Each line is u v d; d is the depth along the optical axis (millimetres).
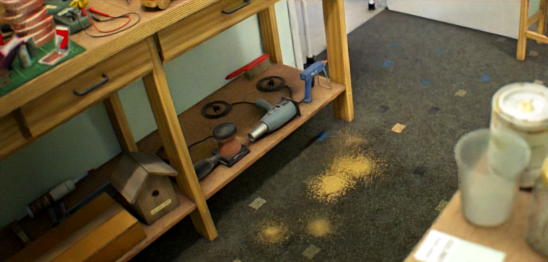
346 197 1898
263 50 2480
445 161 2051
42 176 1565
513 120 698
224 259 1624
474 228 677
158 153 1851
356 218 1795
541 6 2790
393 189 1924
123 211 1454
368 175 2005
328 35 2177
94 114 1739
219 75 2275
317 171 2041
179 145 1505
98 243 1321
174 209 1584
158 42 1361
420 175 1986
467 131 2219
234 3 1569
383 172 2016
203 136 1955
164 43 1369
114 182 1486
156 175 1499
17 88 983
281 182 1988
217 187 1690
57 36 1132
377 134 2243
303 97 2181
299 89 2240
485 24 3036
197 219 1678
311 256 1637
